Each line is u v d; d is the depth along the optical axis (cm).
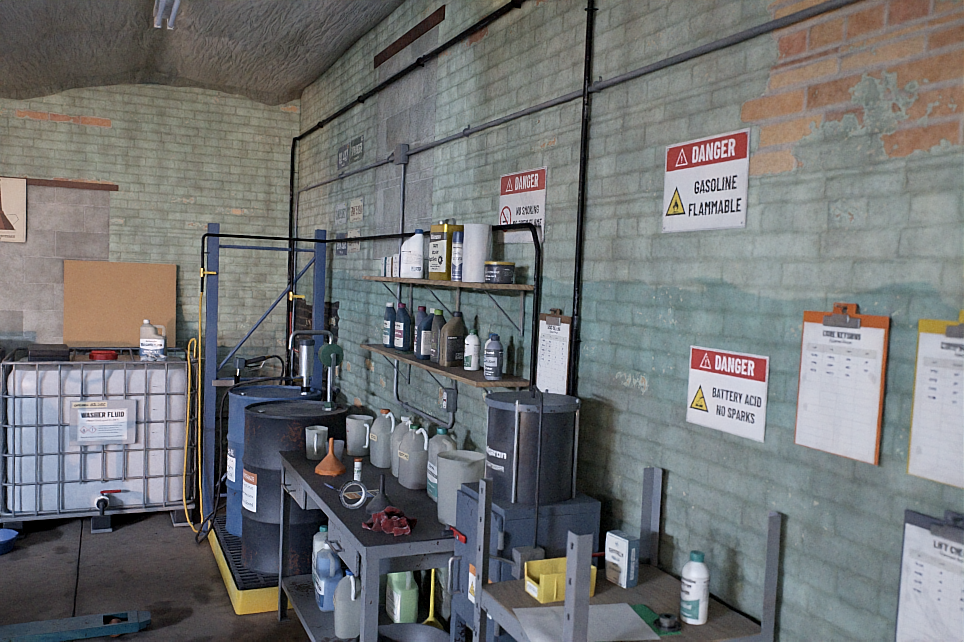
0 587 465.3
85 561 510.7
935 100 165.0
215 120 680.3
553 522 245.0
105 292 649.4
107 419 560.3
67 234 642.8
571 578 176.1
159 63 625.1
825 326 186.6
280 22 492.6
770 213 205.6
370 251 515.1
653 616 204.2
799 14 194.4
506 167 341.3
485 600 216.0
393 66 478.4
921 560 164.0
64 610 438.5
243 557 470.8
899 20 172.8
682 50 237.7
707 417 225.0
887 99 175.2
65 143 637.7
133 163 657.9
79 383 555.0
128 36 540.6
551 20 308.3
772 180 205.0
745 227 213.6
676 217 238.6
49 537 551.6
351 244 553.6
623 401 262.7
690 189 233.1
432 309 380.0
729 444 218.4
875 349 174.4
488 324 356.3
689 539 233.1
